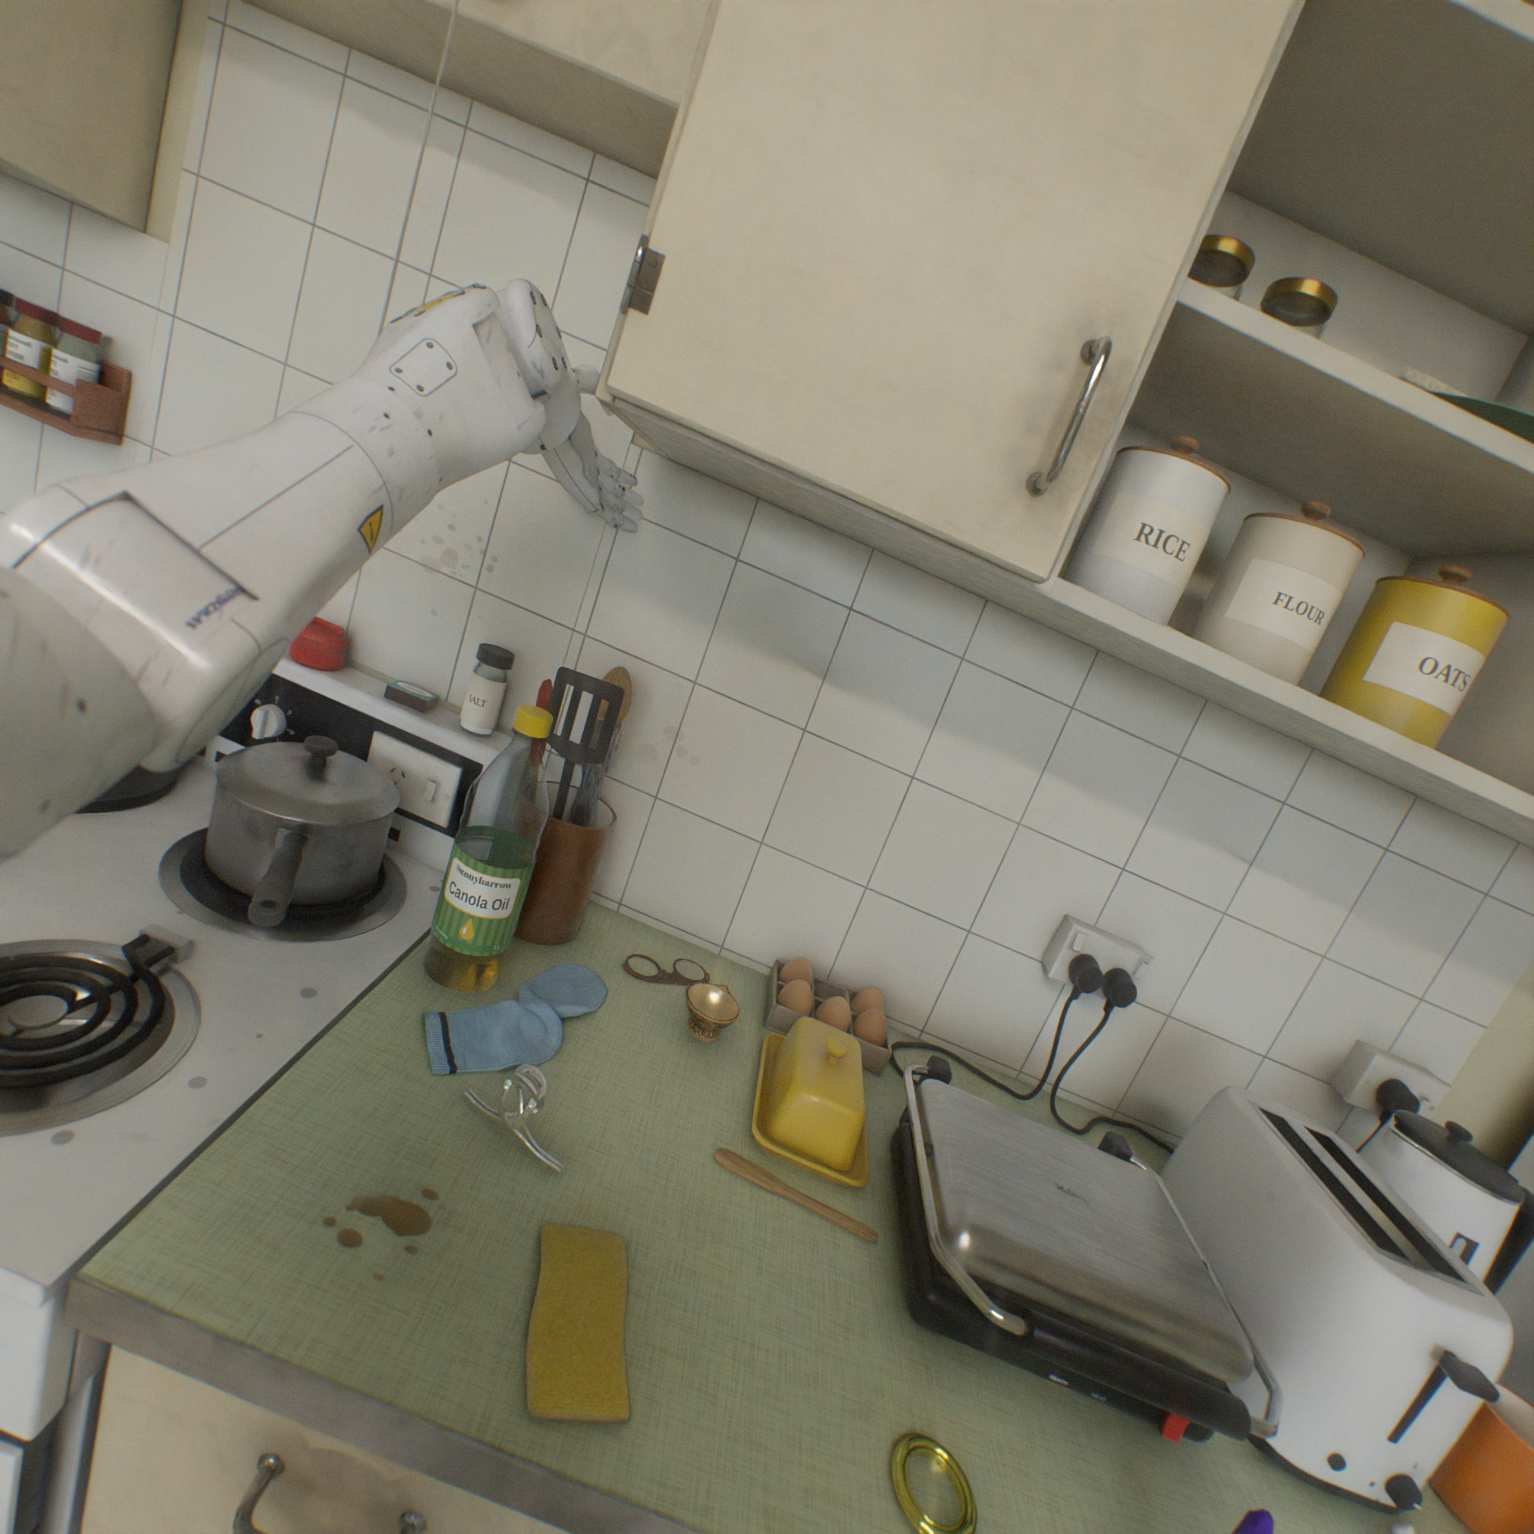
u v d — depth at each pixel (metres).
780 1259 0.586
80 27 0.714
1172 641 0.597
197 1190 0.454
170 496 0.305
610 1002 0.803
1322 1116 0.988
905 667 0.896
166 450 0.896
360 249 0.834
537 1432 0.411
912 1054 0.956
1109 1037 0.982
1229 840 0.916
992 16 0.498
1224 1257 0.671
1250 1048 0.973
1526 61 0.520
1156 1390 0.483
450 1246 0.489
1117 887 0.938
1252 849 0.916
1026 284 0.532
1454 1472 0.613
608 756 0.908
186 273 0.851
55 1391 0.416
